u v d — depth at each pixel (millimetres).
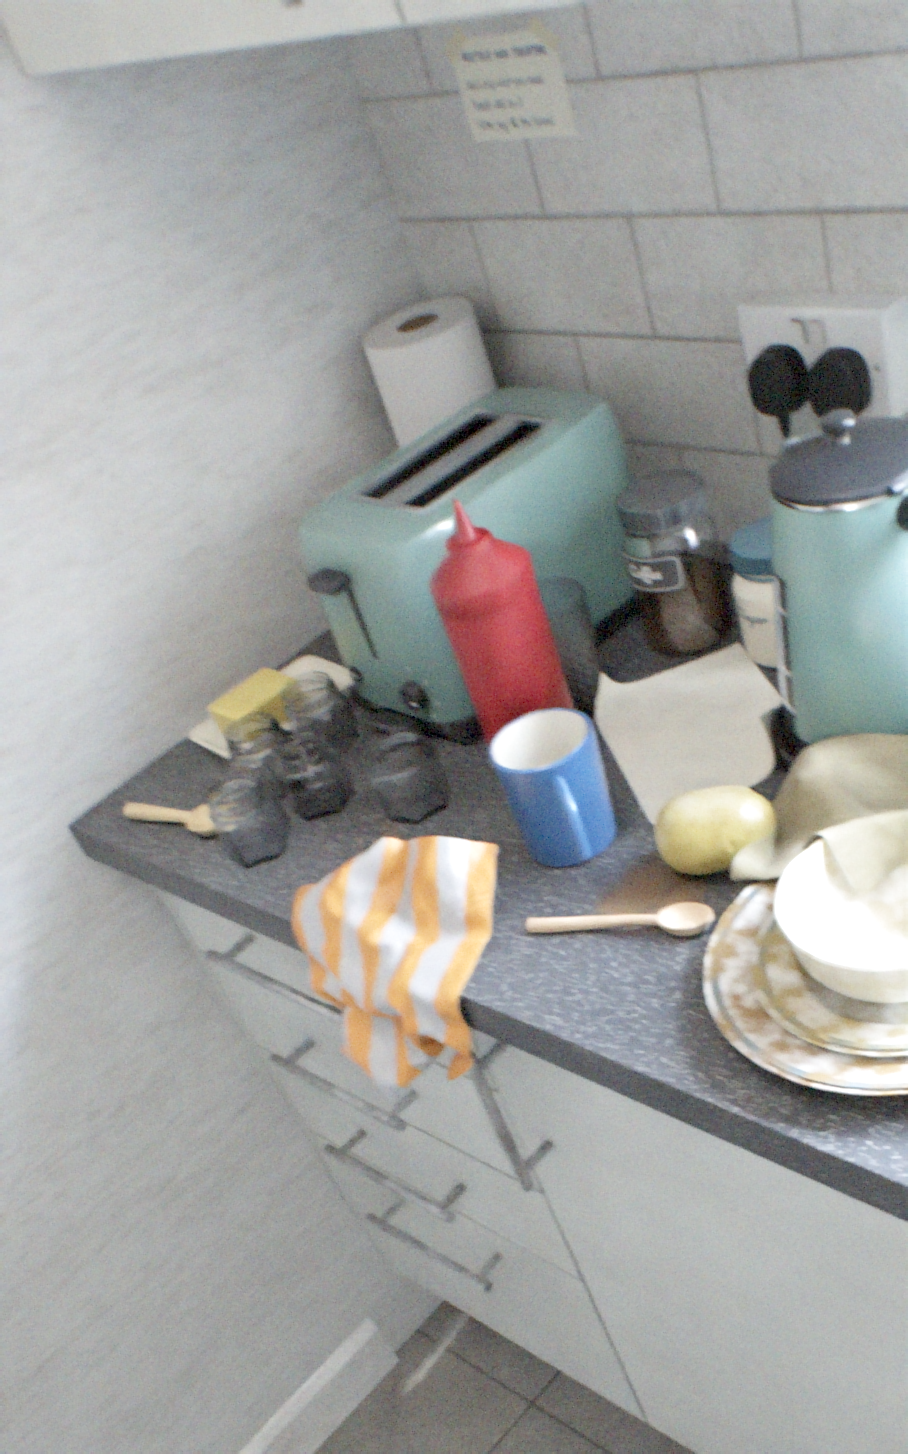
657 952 1031
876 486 941
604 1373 1629
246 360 1334
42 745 1317
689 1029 970
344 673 1405
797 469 977
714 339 1263
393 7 846
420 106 1290
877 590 982
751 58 1069
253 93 1253
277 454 1392
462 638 1098
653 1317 1394
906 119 1028
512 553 1077
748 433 1311
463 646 1104
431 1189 1562
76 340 1214
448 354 1348
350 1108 1545
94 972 1441
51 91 1134
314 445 1418
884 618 995
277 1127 1699
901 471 944
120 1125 1530
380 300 1417
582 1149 1215
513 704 1133
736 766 1158
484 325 1424
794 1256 1096
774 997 937
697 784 1155
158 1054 1535
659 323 1289
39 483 1233
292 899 1188
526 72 1195
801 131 1083
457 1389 1945
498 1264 1597
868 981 873
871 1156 859
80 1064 1467
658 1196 1182
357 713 1369
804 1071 888
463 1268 1566
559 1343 1660
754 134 1109
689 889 1069
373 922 1106
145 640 1357
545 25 1157
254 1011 1524
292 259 1333
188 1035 1555
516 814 1101
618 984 1018
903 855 954
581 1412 1873
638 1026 984
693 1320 1330
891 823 949
